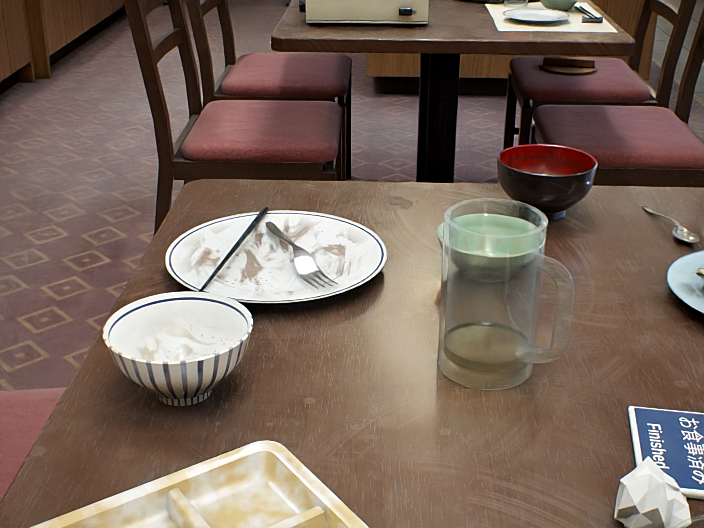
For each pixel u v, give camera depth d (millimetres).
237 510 632
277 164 2265
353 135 3807
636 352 829
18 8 4366
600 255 1015
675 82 4613
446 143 2378
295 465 647
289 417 737
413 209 1136
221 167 2272
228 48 3157
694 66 2519
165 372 699
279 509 633
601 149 2233
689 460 677
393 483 663
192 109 2629
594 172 1077
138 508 619
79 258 2726
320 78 2830
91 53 5171
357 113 4097
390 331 862
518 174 1065
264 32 5693
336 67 2966
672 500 596
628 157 2217
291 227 1054
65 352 2240
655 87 4522
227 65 3181
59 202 3129
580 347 836
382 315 890
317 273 956
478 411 745
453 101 2339
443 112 2342
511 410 746
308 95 2798
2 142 3721
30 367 2178
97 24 5657
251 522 621
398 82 4364
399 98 4323
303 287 926
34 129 3879
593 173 1074
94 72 4773
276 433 718
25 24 4455
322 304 911
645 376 792
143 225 2950
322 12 2148
